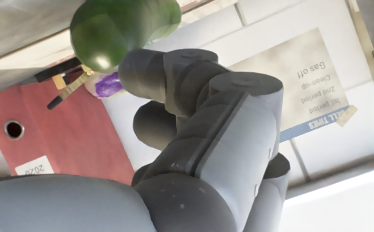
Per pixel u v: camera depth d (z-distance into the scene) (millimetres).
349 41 906
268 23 922
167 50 963
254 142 78
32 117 692
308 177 975
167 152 70
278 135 101
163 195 58
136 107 998
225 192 64
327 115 938
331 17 902
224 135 74
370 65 906
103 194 52
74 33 253
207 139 72
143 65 124
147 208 57
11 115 696
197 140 71
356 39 903
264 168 82
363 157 947
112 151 921
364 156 947
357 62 912
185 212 56
